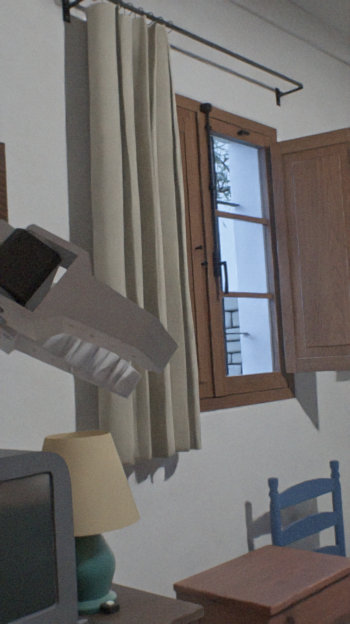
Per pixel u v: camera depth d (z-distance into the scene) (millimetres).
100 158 1821
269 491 2225
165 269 1974
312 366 2459
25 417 1703
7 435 1662
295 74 2782
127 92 1913
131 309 301
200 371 2175
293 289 2504
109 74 1841
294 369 2489
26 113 1789
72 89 1910
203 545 2138
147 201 1916
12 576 1160
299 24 2798
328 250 2446
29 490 1201
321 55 2951
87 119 1940
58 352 343
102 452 1476
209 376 2229
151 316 300
